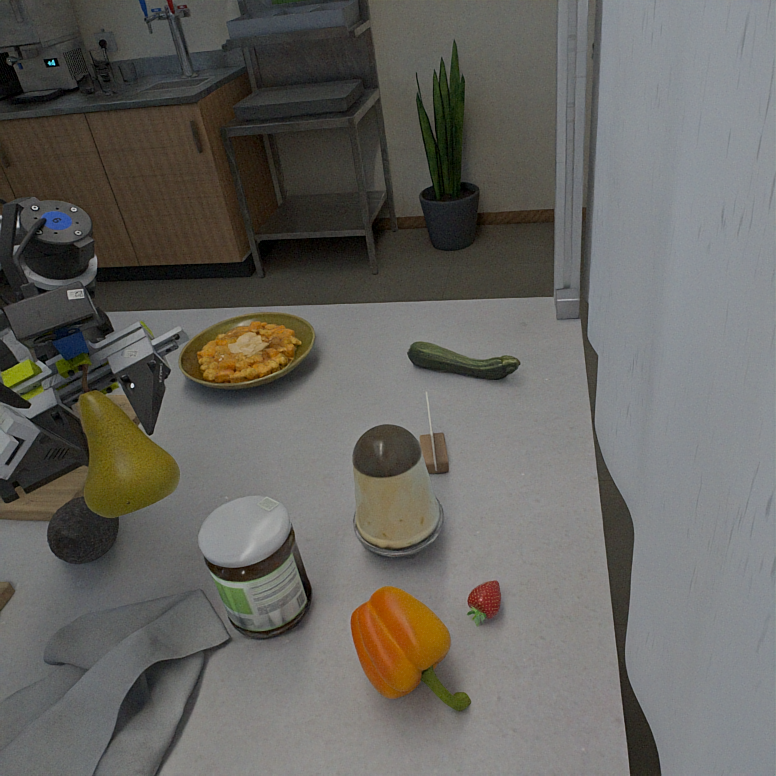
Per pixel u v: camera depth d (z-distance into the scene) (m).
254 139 3.543
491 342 1.089
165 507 0.861
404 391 1.007
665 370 0.428
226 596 0.646
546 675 0.615
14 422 0.467
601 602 0.671
